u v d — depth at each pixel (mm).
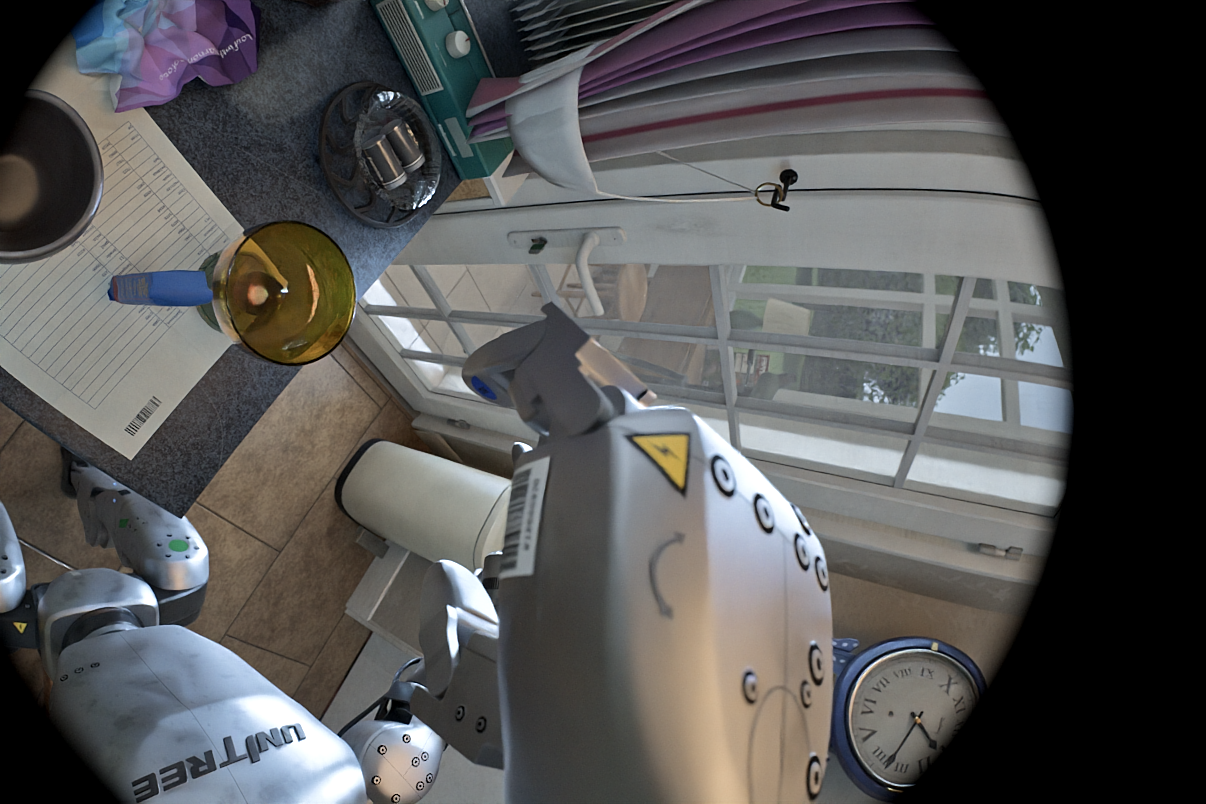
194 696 355
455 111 541
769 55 337
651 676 63
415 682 452
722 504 83
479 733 105
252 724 343
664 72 395
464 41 505
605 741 61
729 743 63
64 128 260
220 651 447
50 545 985
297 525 1537
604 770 61
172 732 308
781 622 83
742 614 76
